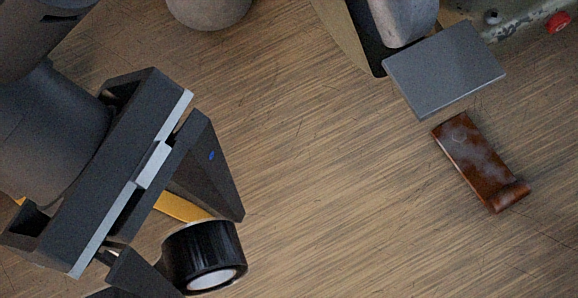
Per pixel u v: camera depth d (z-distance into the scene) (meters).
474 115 0.687
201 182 0.459
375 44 0.654
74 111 0.396
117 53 0.705
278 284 0.636
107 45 0.708
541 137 0.680
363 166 0.670
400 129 0.682
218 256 0.474
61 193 0.398
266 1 0.724
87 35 0.711
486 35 0.660
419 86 0.557
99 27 0.714
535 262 0.643
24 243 0.398
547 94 0.694
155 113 0.408
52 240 0.383
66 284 0.636
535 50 0.708
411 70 0.561
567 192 0.663
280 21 0.717
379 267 0.641
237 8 0.695
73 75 0.698
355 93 0.693
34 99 0.383
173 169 0.407
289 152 0.674
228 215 0.497
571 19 0.718
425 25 0.562
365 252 0.645
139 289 0.422
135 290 0.419
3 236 0.436
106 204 0.395
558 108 0.689
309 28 0.715
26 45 0.339
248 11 0.720
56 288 0.635
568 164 0.672
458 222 0.654
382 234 0.650
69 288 0.635
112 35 0.711
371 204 0.659
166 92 0.411
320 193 0.662
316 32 0.713
